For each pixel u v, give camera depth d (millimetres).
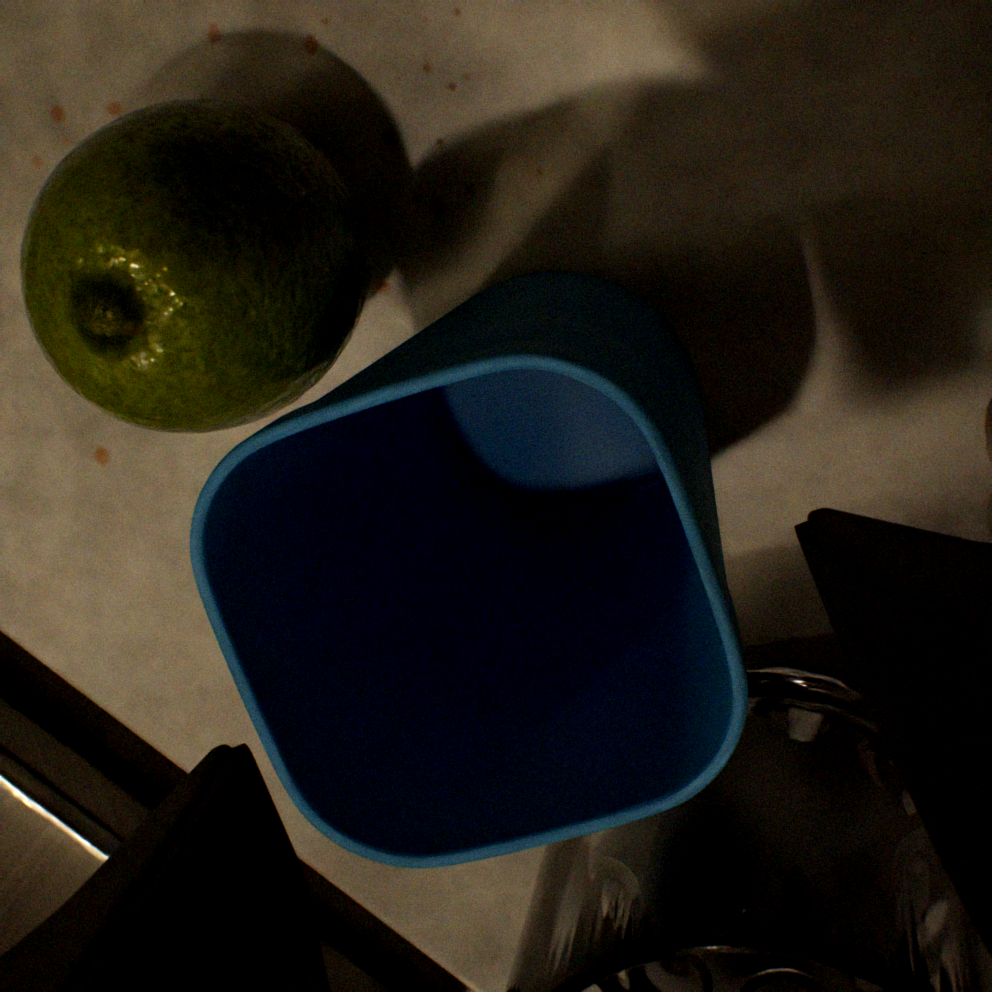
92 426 337
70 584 349
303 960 122
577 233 310
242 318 264
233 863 115
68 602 350
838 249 304
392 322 321
